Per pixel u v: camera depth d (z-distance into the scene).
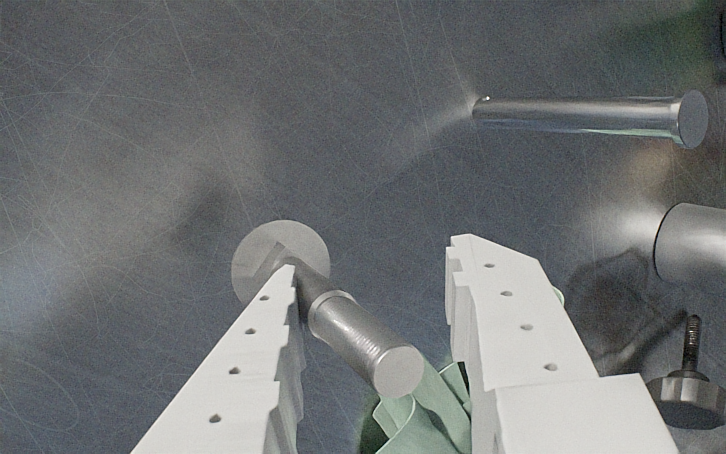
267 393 0.076
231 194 0.168
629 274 0.267
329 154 0.180
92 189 0.148
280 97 0.169
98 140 0.147
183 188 0.161
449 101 0.198
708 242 0.247
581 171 0.237
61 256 0.147
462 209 0.209
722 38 0.276
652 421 0.052
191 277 0.166
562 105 0.163
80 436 0.157
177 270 0.164
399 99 0.189
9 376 0.145
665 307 0.290
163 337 0.165
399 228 0.198
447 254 0.107
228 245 0.170
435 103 0.196
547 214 0.231
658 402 0.268
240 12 0.159
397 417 0.204
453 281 0.099
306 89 0.173
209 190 0.164
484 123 0.199
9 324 0.143
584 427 0.053
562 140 0.228
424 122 0.195
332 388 0.196
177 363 0.168
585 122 0.156
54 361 0.151
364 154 0.186
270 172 0.172
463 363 0.223
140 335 0.162
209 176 0.164
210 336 0.172
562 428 0.053
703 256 0.248
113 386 0.160
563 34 0.219
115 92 0.147
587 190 0.241
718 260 0.241
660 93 0.256
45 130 0.140
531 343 0.079
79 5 0.138
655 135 0.137
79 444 0.157
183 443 0.068
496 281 0.096
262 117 0.168
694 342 0.290
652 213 0.268
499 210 0.218
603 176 0.245
